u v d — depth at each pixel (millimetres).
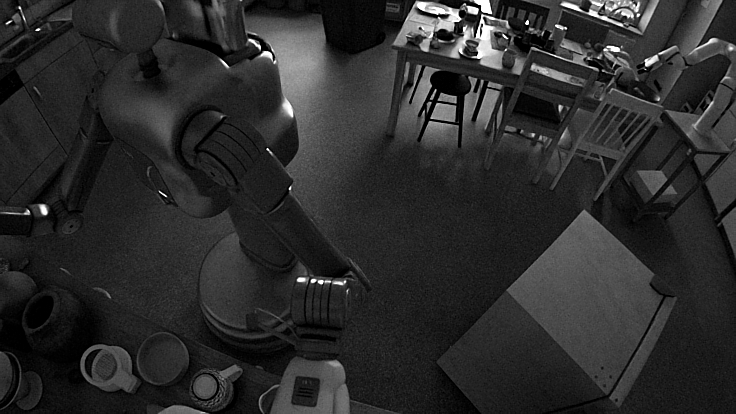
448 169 2367
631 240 2060
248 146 644
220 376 614
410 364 1544
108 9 457
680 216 2232
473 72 1981
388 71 3138
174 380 626
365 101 2808
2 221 680
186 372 681
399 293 1777
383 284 1805
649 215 2217
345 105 2758
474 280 1842
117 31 472
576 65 1617
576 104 1807
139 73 671
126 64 657
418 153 2449
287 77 2993
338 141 2480
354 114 2689
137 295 1645
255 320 511
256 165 668
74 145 829
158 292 1671
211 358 709
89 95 762
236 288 1443
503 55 1868
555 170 2441
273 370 1486
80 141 820
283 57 3227
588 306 858
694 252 2010
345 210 2097
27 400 554
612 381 720
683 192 2415
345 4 2869
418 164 2379
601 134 1897
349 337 1615
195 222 1973
